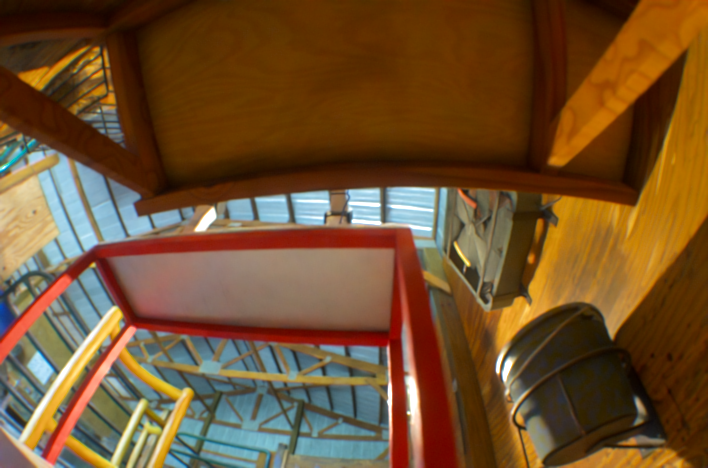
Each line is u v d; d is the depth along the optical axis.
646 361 0.353
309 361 5.630
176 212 4.317
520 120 0.404
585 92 0.233
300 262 0.591
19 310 3.086
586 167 0.423
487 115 0.413
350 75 0.405
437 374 0.258
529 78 0.352
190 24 0.340
